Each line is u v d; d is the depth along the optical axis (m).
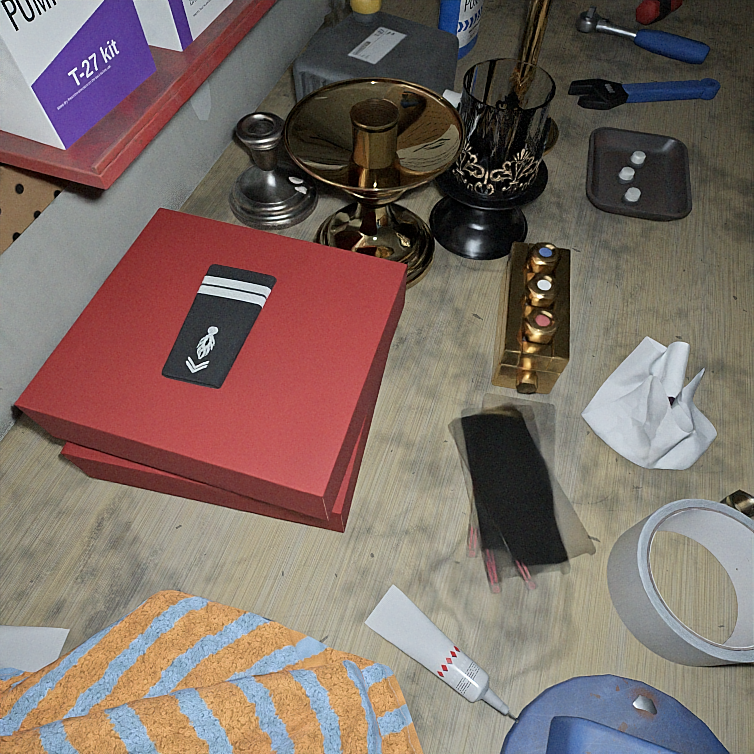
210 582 0.416
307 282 0.415
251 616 0.385
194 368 0.365
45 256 0.470
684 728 0.355
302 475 0.334
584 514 0.446
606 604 0.410
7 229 0.400
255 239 0.438
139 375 0.370
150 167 0.567
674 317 0.553
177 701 0.322
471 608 0.408
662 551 0.431
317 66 0.574
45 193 0.423
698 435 0.458
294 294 0.408
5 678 0.366
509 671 0.387
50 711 0.334
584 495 0.455
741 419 0.493
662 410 0.422
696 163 0.680
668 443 0.419
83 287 0.524
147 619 0.367
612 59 0.802
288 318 0.397
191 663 0.351
